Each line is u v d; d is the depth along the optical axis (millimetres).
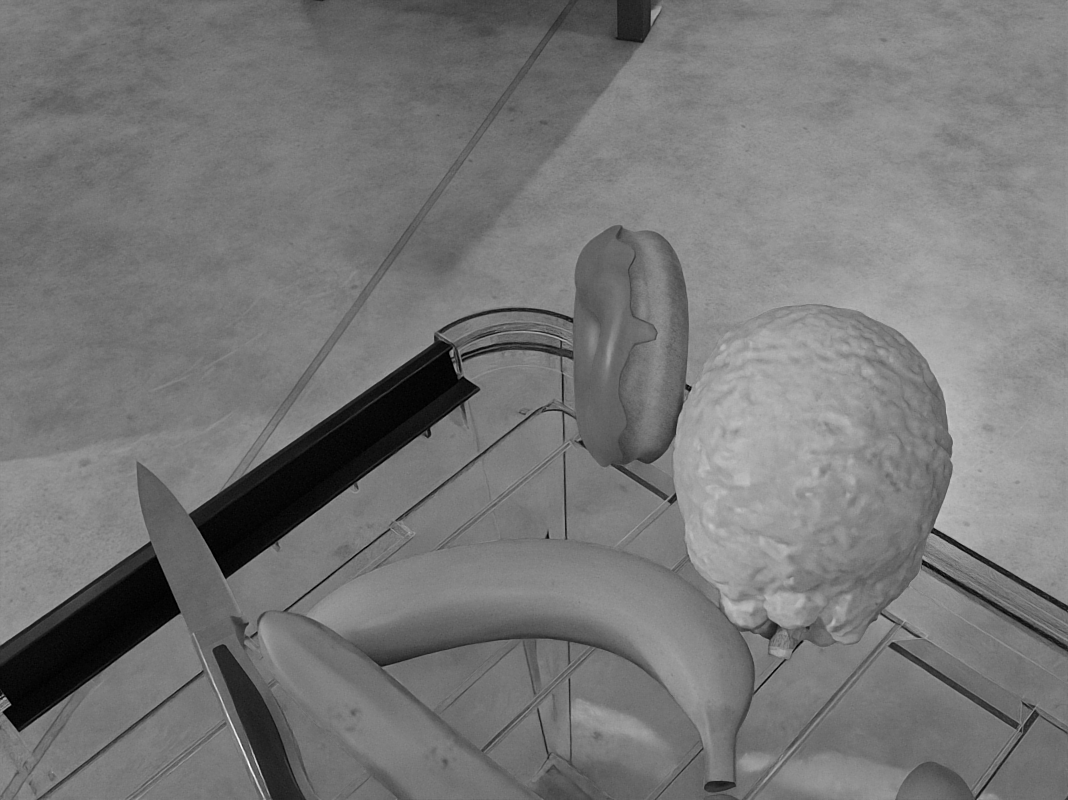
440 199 1332
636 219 1287
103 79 1561
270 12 1668
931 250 1224
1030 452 1025
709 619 434
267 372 1147
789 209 1285
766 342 425
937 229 1247
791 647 433
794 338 421
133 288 1249
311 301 1219
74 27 1668
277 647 412
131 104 1513
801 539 406
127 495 1045
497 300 1204
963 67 1469
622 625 437
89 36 1647
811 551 407
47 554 1003
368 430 549
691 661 422
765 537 411
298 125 1457
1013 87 1431
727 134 1393
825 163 1342
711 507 420
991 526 971
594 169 1357
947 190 1294
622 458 482
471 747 405
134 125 1477
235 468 1061
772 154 1359
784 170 1336
